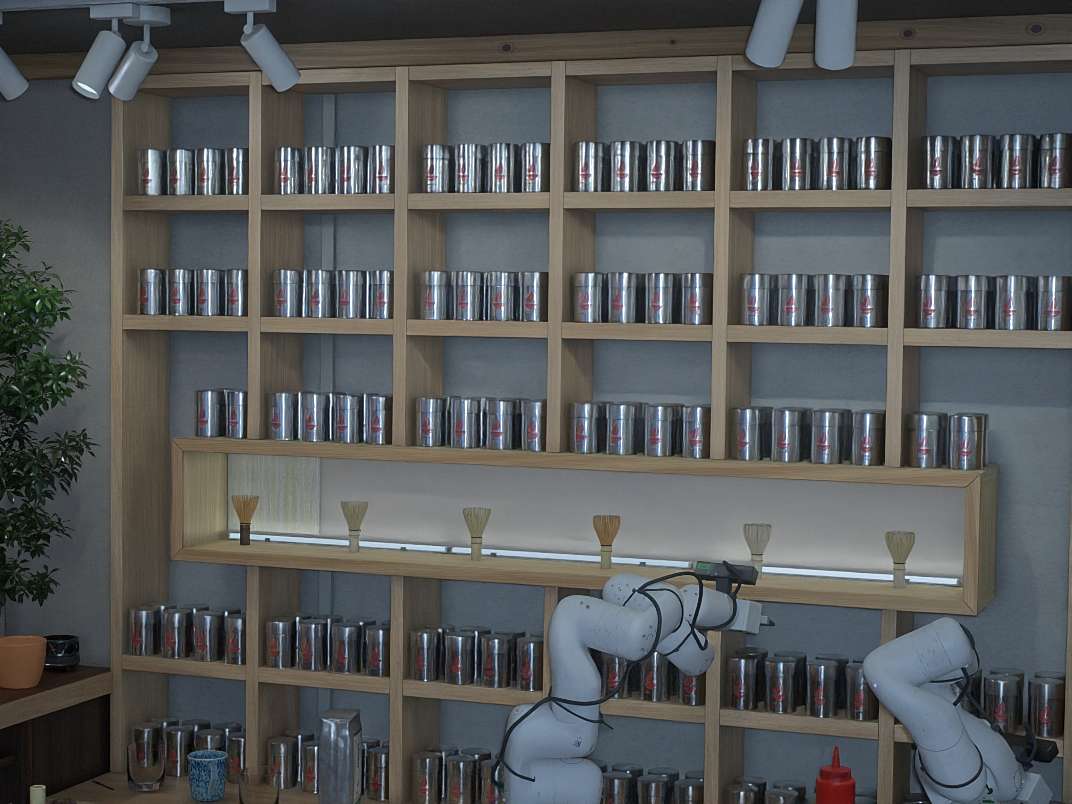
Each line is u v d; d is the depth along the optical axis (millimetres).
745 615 3695
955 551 3873
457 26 3876
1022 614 3889
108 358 4431
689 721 3932
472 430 4091
